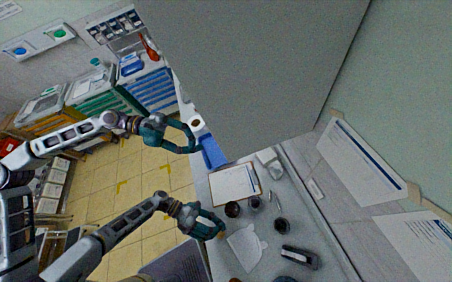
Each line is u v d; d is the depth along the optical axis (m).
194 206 0.797
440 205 0.248
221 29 0.197
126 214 0.616
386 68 0.246
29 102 2.179
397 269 0.400
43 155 0.596
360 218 0.467
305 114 0.428
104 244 0.504
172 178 2.139
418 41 0.199
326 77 0.331
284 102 0.357
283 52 0.251
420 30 0.193
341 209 0.556
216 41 0.207
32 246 0.606
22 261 0.570
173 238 1.757
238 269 0.791
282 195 0.914
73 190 2.436
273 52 0.245
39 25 1.681
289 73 0.291
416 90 0.220
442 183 0.234
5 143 1.863
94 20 1.776
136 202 2.084
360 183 0.404
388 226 0.369
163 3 0.162
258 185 0.970
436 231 0.267
